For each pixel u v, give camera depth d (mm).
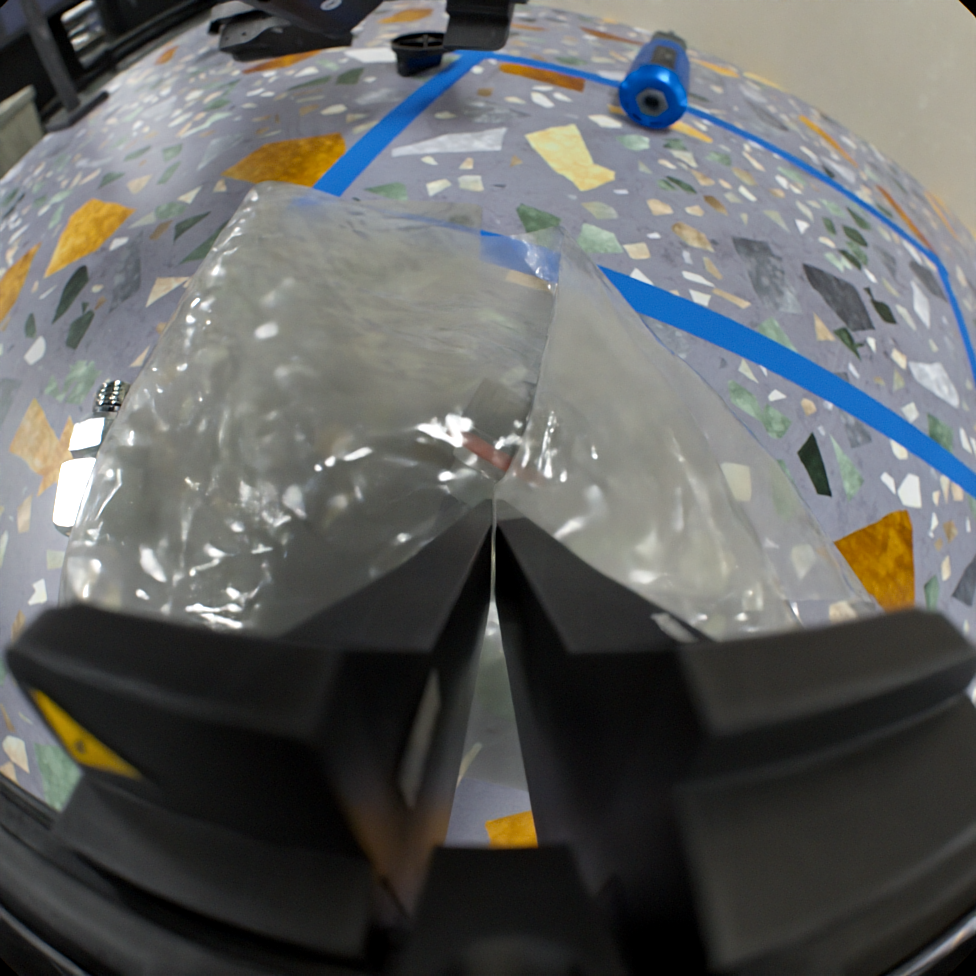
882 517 148
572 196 187
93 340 148
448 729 54
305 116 205
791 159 238
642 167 203
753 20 251
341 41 186
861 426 161
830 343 174
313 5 100
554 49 262
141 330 151
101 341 148
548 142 203
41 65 1055
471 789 112
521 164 193
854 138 302
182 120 210
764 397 159
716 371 161
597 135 210
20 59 854
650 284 171
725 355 164
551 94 226
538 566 63
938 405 174
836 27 202
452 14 133
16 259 166
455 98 216
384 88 219
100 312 153
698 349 163
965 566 144
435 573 60
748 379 161
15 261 166
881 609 135
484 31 139
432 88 220
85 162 200
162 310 154
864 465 155
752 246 190
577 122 214
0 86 859
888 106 249
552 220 180
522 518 84
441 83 223
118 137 209
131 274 160
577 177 193
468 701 70
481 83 226
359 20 125
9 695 99
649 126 216
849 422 161
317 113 206
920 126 241
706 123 237
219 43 136
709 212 195
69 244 169
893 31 160
